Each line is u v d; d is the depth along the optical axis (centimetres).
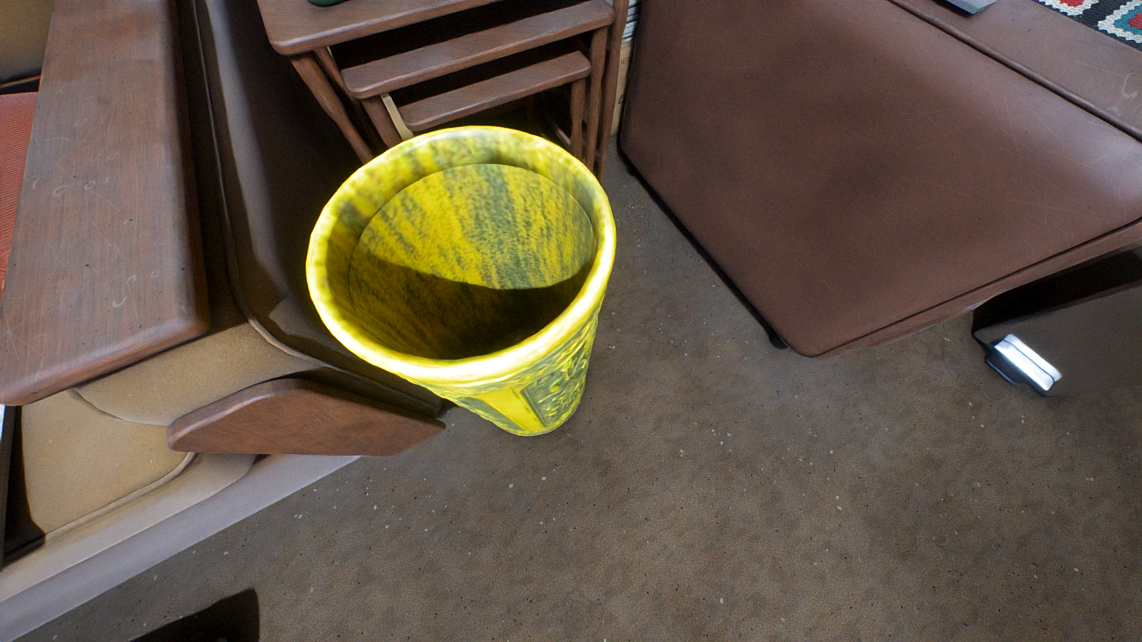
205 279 23.1
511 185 37.0
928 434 72.4
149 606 59.0
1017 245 35.4
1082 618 59.6
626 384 76.3
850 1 39.1
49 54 31.5
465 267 48.8
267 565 61.7
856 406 74.8
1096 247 32.4
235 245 27.3
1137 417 74.3
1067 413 74.5
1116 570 62.6
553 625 58.5
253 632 57.7
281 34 41.6
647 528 64.7
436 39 52.8
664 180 82.3
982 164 34.7
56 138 26.8
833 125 45.6
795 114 49.4
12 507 30.3
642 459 69.8
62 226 23.2
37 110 28.2
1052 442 71.9
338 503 65.9
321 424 34.9
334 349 33.2
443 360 22.3
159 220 23.5
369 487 67.1
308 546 62.9
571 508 65.9
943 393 76.2
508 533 64.1
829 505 66.6
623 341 80.7
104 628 57.8
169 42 33.2
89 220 23.4
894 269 46.0
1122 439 72.3
